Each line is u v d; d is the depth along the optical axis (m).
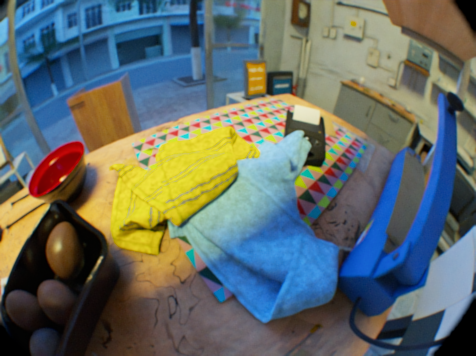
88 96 1.096
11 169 0.457
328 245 0.166
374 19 0.850
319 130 0.317
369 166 0.307
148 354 0.081
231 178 0.219
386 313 0.089
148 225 0.178
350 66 1.433
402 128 0.944
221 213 0.205
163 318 0.120
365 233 0.169
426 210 0.078
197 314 0.128
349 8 0.992
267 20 1.305
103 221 0.203
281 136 0.375
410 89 0.915
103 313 0.105
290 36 1.570
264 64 1.342
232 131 0.313
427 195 0.089
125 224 0.174
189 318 0.124
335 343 0.085
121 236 0.180
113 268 0.131
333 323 0.106
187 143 0.301
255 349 0.097
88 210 0.213
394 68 0.978
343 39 1.316
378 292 0.085
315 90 2.015
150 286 0.146
